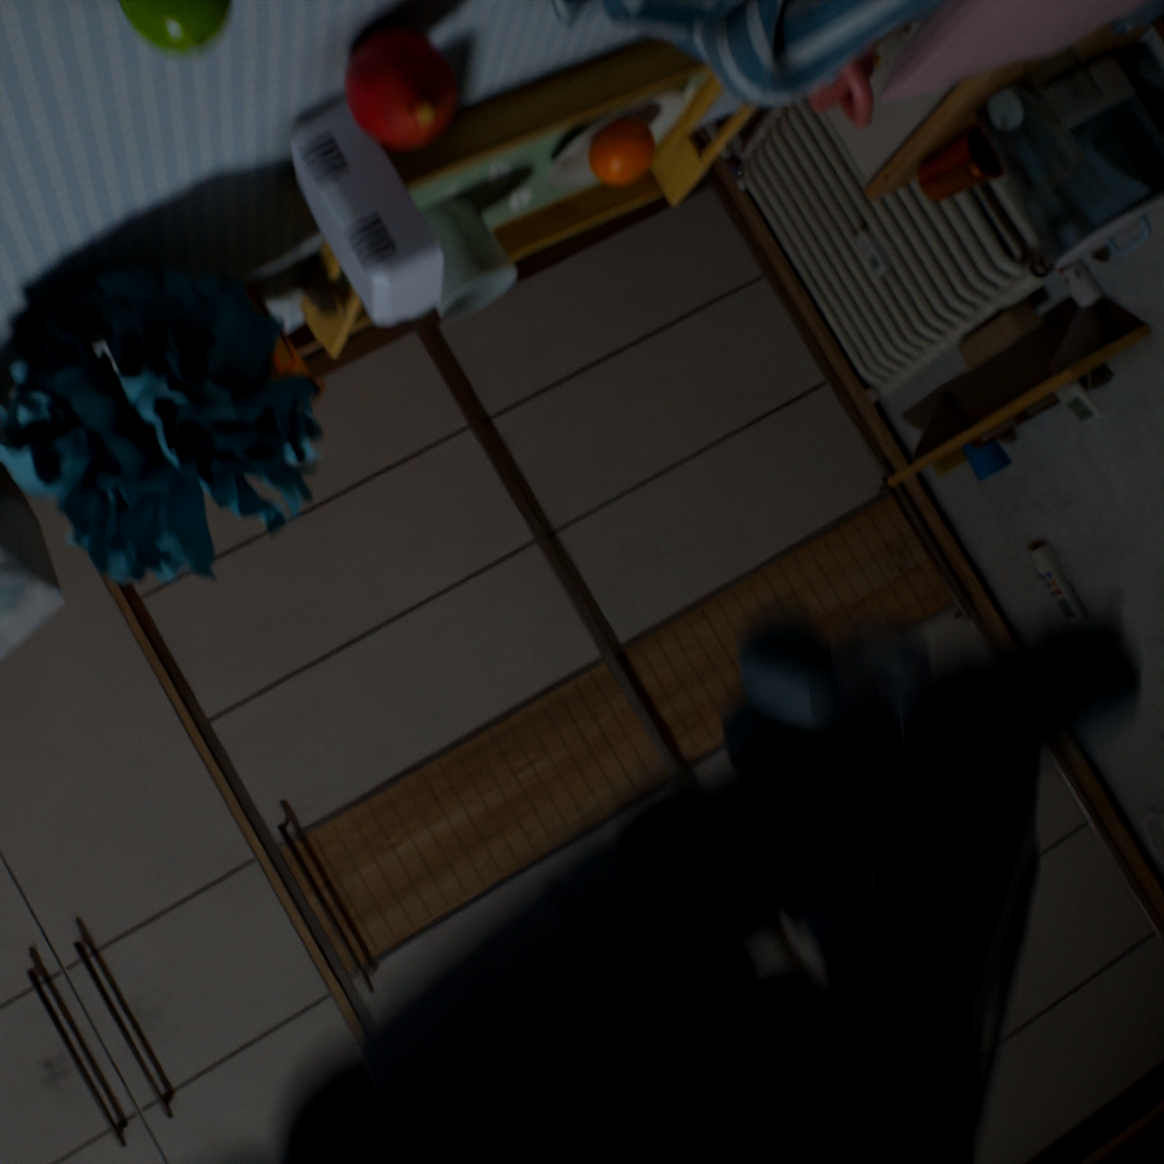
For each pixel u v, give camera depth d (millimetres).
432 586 3128
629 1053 186
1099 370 2667
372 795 3025
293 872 2973
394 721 3063
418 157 1146
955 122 2057
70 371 1014
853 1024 195
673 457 3310
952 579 3374
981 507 3231
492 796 3072
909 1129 195
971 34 1463
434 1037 187
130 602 3007
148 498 1099
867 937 212
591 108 1206
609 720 3145
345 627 3080
